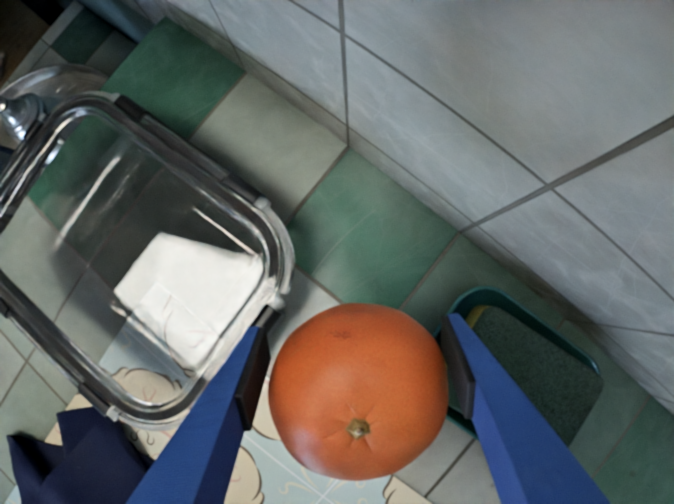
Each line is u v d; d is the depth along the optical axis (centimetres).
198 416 8.8
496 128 13.9
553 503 5.9
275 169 29.4
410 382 10.0
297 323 28.4
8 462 28.0
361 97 19.9
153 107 30.1
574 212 14.9
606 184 11.9
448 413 25.4
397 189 29.0
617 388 27.3
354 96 20.4
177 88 30.2
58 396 28.4
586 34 7.8
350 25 14.5
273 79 27.2
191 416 8.8
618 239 14.0
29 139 23.2
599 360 27.5
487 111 13.4
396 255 28.6
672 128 8.1
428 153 20.3
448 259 28.5
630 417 27.0
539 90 10.6
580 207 14.2
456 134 16.5
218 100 30.0
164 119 30.0
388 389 9.9
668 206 10.3
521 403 8.3
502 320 23.5
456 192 22.3
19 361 28.7
